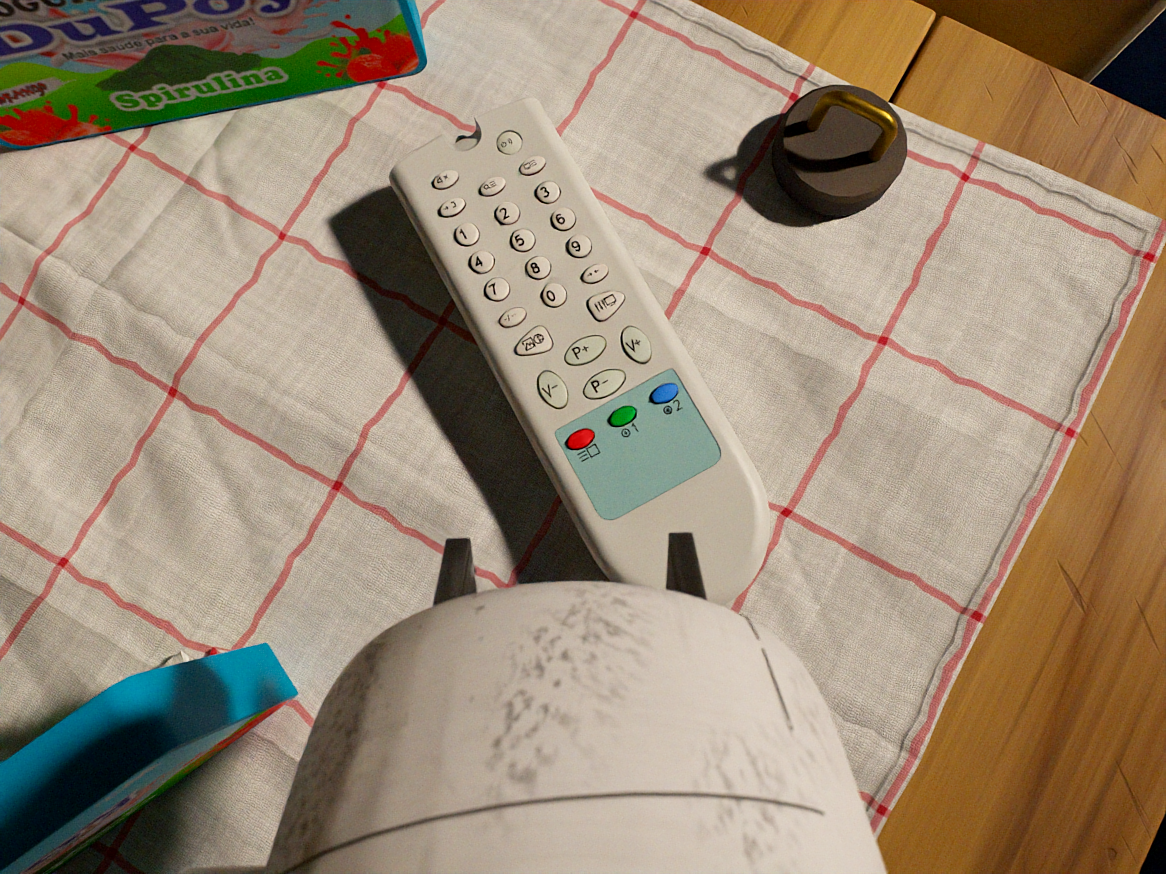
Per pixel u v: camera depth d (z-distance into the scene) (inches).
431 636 3.93
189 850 9.10
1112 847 8.87
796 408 9.75
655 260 10.12
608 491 8.69
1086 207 10.08
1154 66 46.82
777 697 3.73
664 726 3.33
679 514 8.62
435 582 9.52
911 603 9.33
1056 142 10.29
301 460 9.73
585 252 9.11
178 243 10.31
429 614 4.15
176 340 9.92
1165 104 46.40
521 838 2.88
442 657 3.76
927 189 10.18
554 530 9.52
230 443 9.84
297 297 10.17
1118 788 8.97
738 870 2.84
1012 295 9.92
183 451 9.88
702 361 9.87
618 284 9.08
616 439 8.78
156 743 6.43
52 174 10.57
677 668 3.62
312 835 3.26
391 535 9.60
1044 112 10.37
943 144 10.28
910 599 9.34
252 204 10.42
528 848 2.84
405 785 3.20
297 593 9.55
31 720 9.39
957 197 10.15
